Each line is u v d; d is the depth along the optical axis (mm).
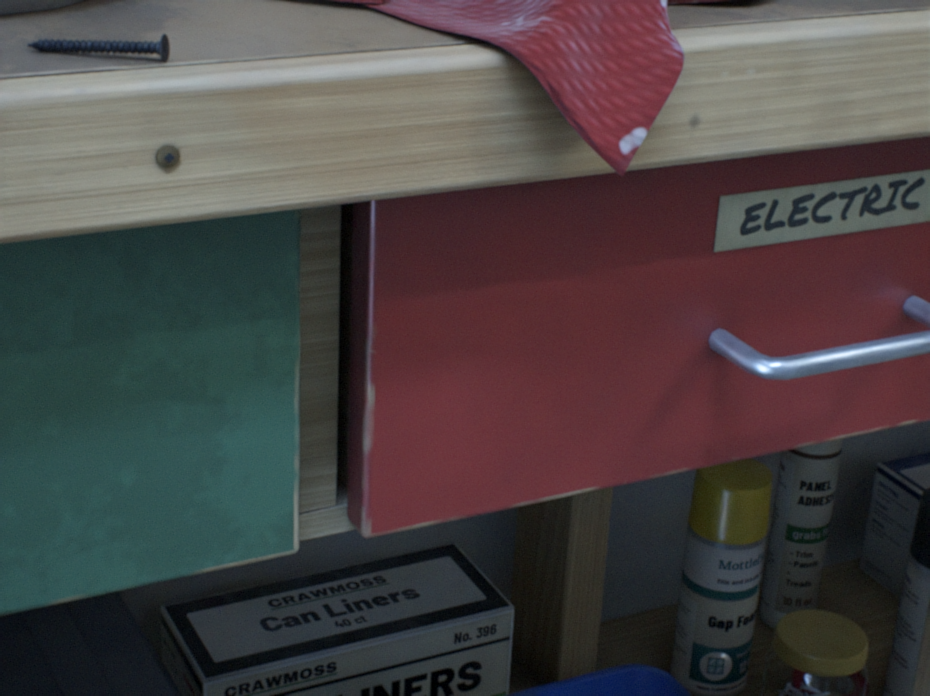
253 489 570
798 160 622
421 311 572
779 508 1448
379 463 590
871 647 1467
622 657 1435
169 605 1207
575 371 613
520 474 621
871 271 662
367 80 493
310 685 1169
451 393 592
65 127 457
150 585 1304
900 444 1634
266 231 533
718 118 557
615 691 1147
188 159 477
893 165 645
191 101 471
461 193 561
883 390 692
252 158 486
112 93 460
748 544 1328
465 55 508
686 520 1542
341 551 1375
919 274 675
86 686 865
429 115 507
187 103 470
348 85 491
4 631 909
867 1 608
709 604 1350
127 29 517
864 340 675
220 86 473
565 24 512
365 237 556
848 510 1637
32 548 540
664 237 608
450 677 1226
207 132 476
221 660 1148
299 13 548
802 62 564
